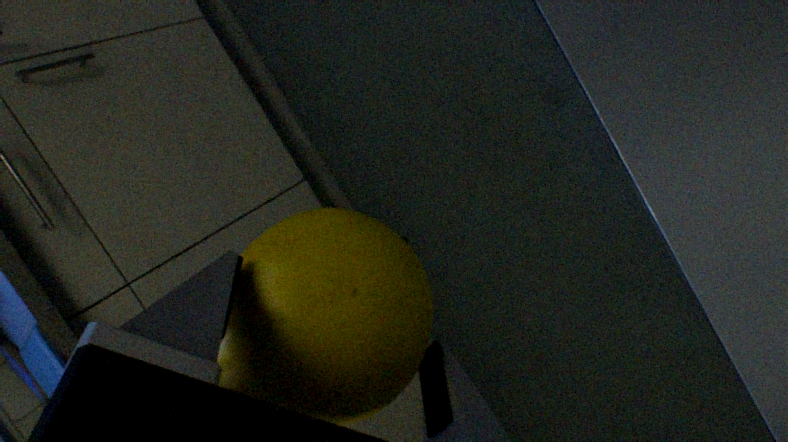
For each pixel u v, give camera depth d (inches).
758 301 13.77
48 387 46.00
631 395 53.29
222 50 57.72
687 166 13.32
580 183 46.24
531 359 59.49
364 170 61.96
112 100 48.24
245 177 54.81
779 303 13.48
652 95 13.07
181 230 48.75
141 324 4.60
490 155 50.56
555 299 53.63
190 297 5.22
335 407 6.19
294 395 5.97
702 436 50.40
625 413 54.81
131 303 44.11
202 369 4.45
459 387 6.77
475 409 6.58
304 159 63.71
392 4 49.50
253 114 57.82
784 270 13.06
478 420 6.43
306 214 6.98
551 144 46.23
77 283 41.98
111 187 45.89
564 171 46.65
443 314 65.06
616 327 50.71
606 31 13.04
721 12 11.48
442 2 46.35
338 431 4.05
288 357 5.88
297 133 64.22
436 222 58.78
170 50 53.62
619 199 44.73
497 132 48.96
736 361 14.88
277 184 57.09
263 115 58.64
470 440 6.03
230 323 6.22
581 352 54.69
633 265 46.70
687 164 13.30
